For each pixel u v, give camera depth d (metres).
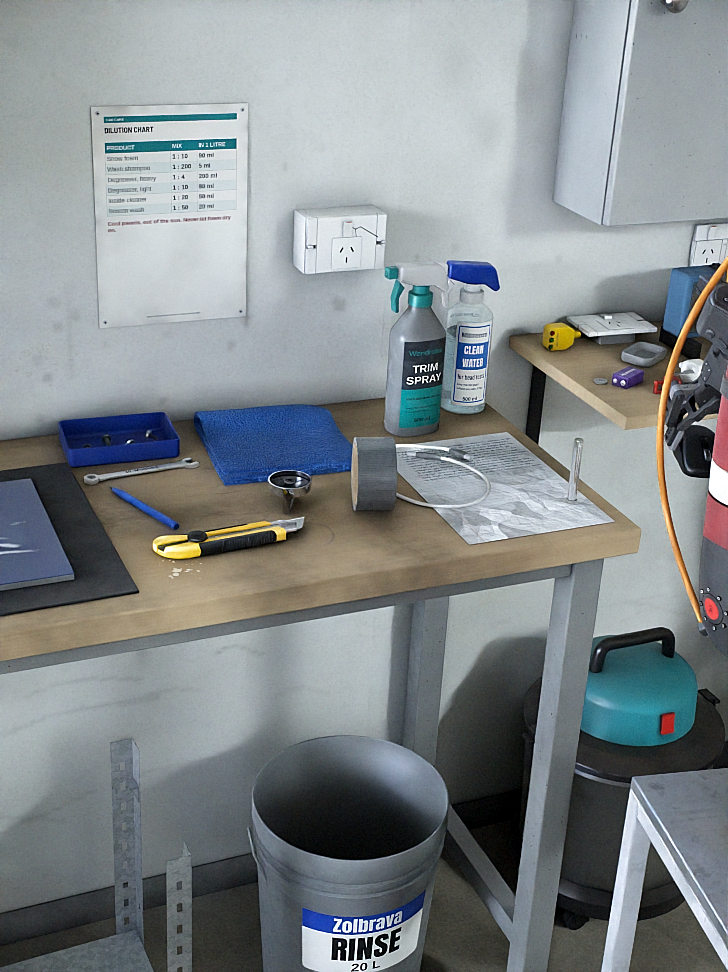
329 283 2.029
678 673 2.290
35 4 1.715
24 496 1.754
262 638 2.252
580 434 2.330
